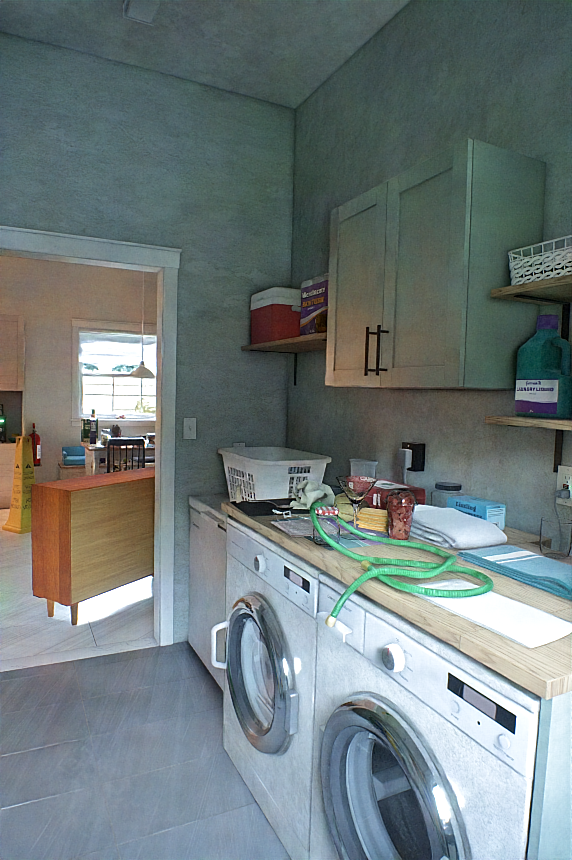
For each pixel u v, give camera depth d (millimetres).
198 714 2403
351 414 2672
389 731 1120
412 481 2267
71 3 2298
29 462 5375
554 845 868
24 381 6791
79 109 2670
